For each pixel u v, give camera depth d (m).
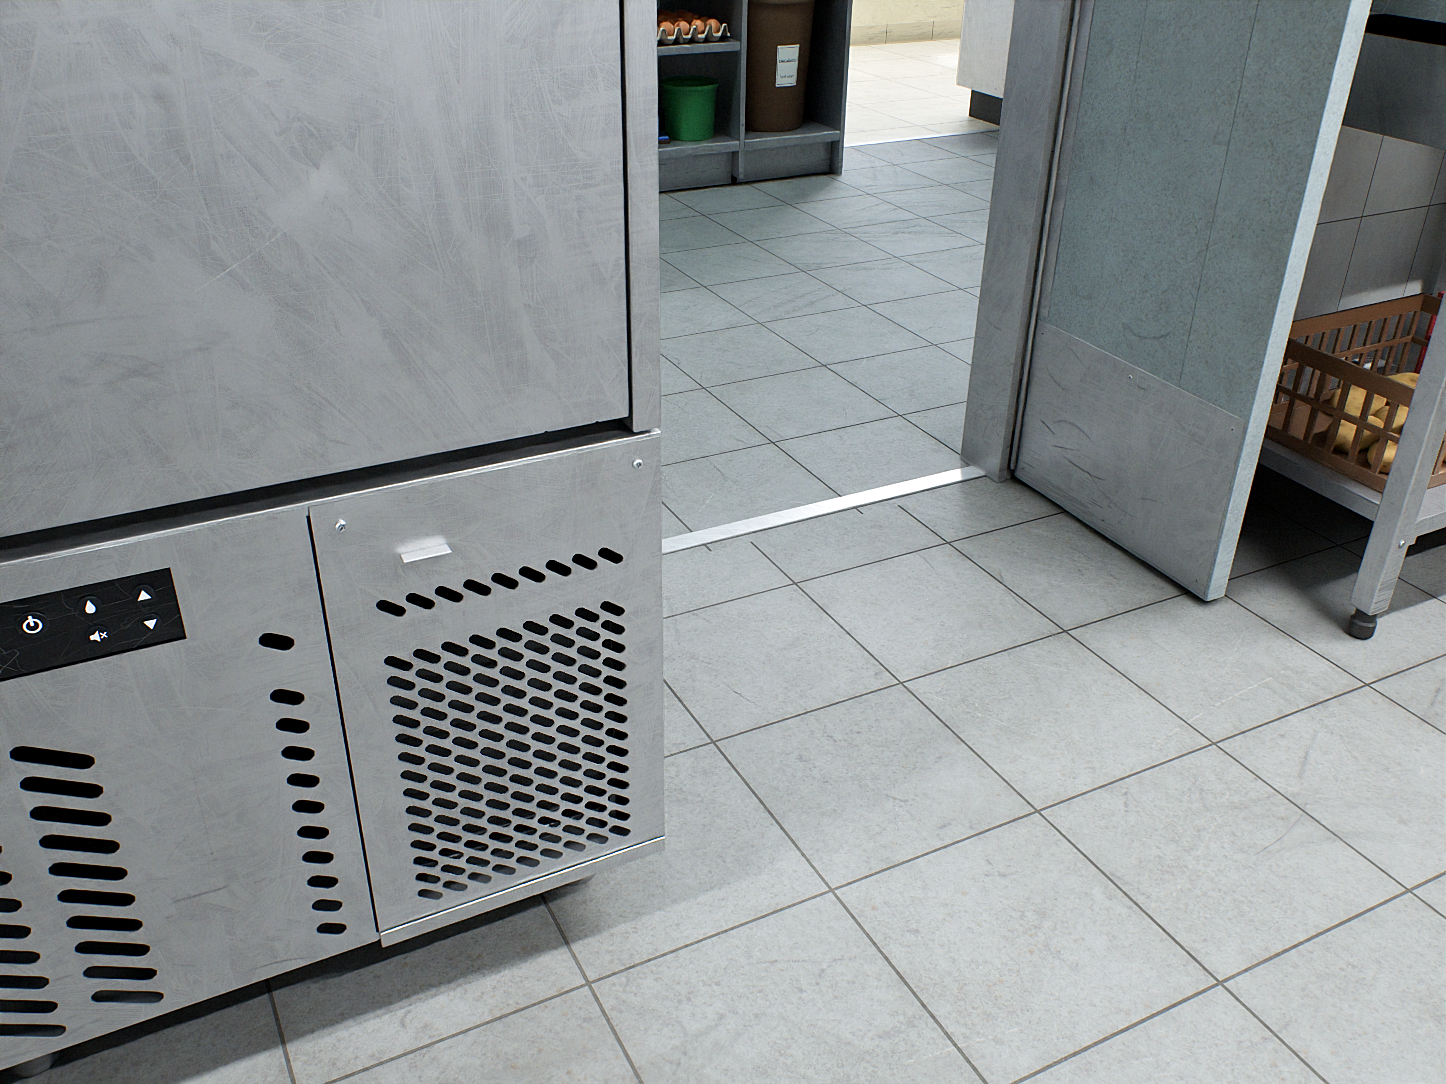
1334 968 1.380
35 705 0.970
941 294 3.291
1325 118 1.633
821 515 2.249
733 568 2.087
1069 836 1.552
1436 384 1.724
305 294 0.925
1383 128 1.758
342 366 0.962
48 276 0.842
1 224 0.816
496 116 0.931
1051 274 2.153
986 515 2.258
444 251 0.958
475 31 0.897
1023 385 2.271
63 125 0.807
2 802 0.993
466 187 0.944
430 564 1.074
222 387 0.928
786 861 1.507
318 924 1.193
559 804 1.266
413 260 0.951
